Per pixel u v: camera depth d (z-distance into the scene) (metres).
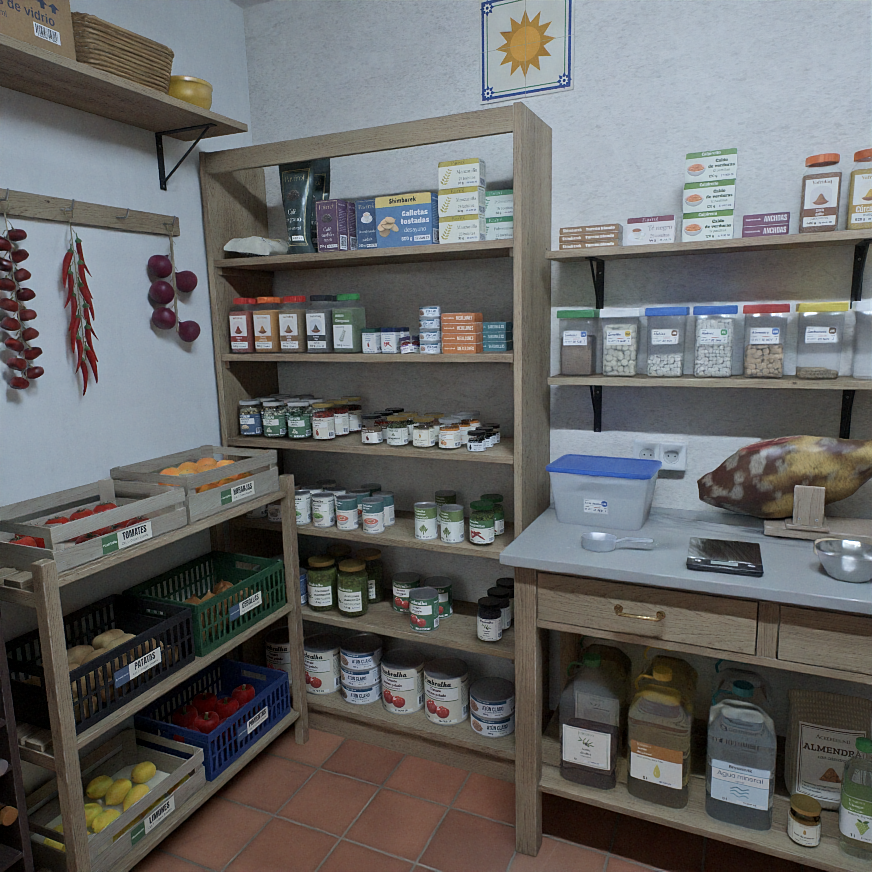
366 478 2.641
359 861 1.944
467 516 2.488
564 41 2.079
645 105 2.024
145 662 1.837
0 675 1.539
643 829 2.037
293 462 2.774
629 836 2.012
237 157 2.268
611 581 1.728
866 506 1.959
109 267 2.059
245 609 2.184
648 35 1.991
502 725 2.282
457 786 2.238
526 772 1.908
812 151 1.874
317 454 2.718
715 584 1.584
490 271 2.301
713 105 1.952
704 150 1.979
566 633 2.317
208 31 2.377
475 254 2.136
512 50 2.146
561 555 1.776
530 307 2.029
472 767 2.301
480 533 2.145
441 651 2.630
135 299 2.149
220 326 2.424
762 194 1.938
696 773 1.955
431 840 2.013
